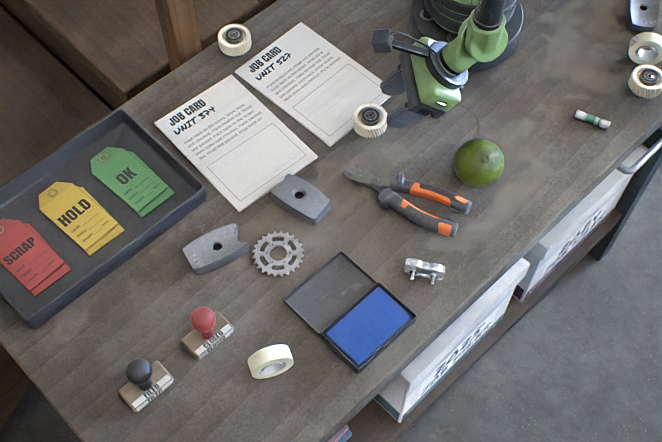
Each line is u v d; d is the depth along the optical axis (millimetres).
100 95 1661
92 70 1472
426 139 1306
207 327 1072
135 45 1462
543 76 1372
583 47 1405
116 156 1275
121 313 1153
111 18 1494
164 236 1215
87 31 1478
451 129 1316
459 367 1787
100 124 1277
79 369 1111
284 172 1268
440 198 1223
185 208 1213
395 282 1180
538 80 1368
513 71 1377
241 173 1266
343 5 1449
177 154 1288
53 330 1139
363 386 1103
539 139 1308
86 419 1077
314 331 1137
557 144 1303
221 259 1173
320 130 1308
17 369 1747
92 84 1655
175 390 1098
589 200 1697
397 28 1423
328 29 1421
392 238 1216
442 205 1245
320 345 1131
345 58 1383
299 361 1119
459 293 1172
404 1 1455
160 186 1248
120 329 1141
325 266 1187
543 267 1776
